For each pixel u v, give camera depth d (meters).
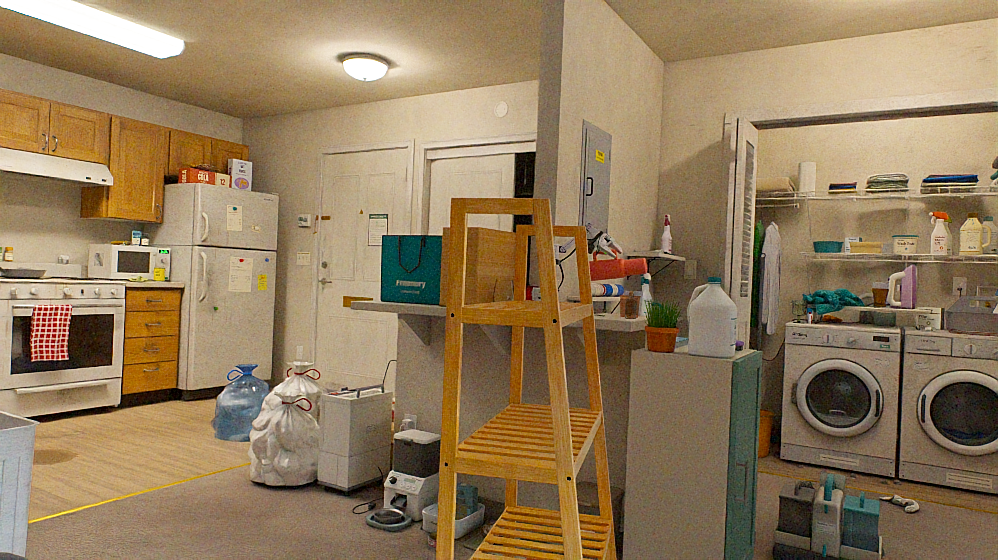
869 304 4.049
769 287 4.241
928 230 4.241
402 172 5.139
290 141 5.792
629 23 3.492
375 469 3.176
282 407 3.240
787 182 4.290
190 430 4.143
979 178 4.110
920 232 4.263
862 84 3.527
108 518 2.666
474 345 2.910
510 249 2.829
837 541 2.398
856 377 3.765
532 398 2.757
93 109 4.978
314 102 5.407
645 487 2.185
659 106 4.043
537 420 1.625
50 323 4.122
